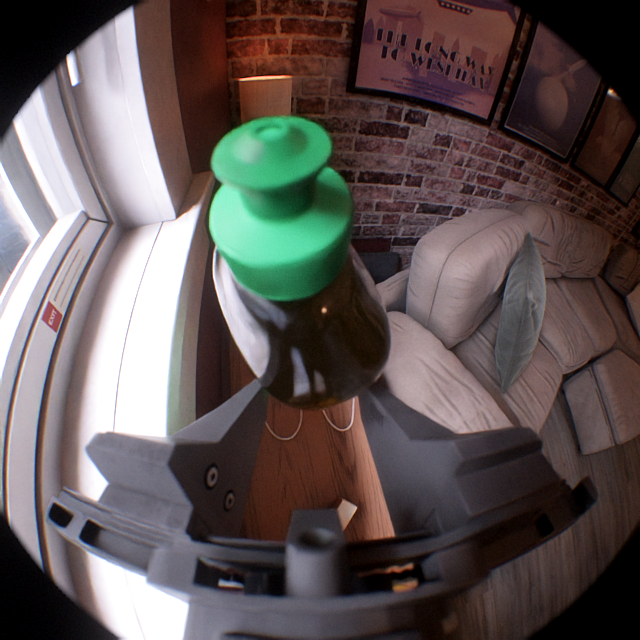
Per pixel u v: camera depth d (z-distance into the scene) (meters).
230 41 0.429
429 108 0.717
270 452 0.395
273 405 0.440
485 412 0.581
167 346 0.163
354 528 0.334
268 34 0.435
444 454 0.052
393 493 0.079
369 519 0.343
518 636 0.428
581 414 1.117
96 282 0.184
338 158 0.887
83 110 0.105
